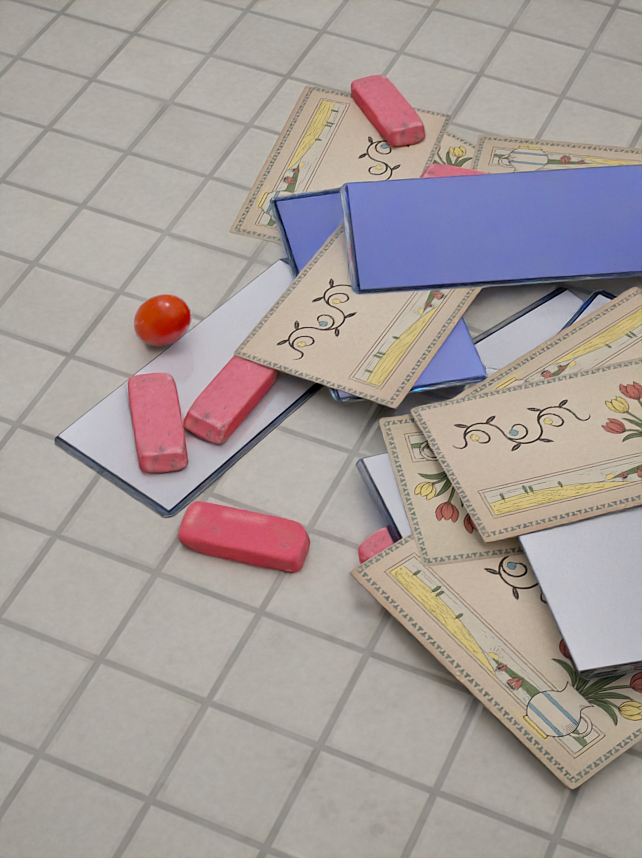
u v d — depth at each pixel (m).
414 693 0.720
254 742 0.703
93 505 0.787
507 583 0.746
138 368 0.846
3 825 0.676
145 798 0.685
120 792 0.686
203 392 0.820
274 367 0.829
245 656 0.732
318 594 0.754
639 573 0.738
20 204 0.928
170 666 0.728
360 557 0.759
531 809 0.684
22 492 0.791
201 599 0.752
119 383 0.839
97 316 0.871
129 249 0.905
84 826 0.676
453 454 0.784
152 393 0.819
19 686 0.720
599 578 0.734
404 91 1.001
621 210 0.899
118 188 0.939
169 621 0.743
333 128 0.976
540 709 0.703
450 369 0.826
